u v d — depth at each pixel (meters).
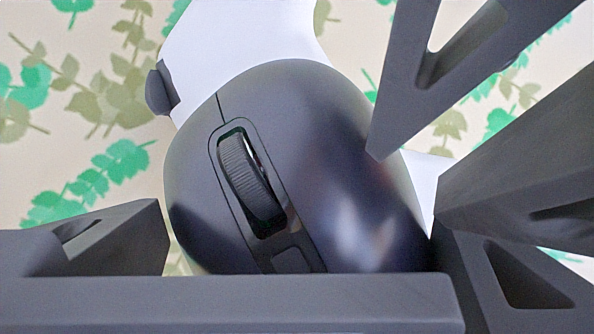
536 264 0.092
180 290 0.059
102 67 0.224
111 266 0.087
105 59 0.225
